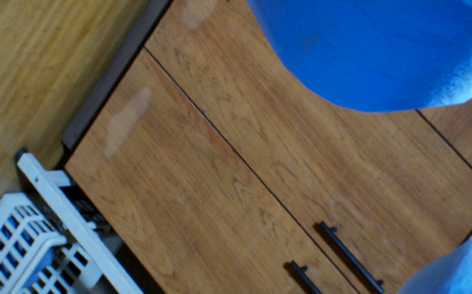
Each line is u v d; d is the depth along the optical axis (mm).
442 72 73
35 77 2386
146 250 2468
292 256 2321
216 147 2392
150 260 2464
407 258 2217
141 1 2509
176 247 2436
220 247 2391
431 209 2195
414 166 2209
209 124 2399
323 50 76
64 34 2361
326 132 2286
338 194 2277
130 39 2559
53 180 2544
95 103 2600
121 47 2569
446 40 69
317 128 2294
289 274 2324
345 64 76
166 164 2444
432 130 2193
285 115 2324
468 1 65
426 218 2200
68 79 2493
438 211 2189
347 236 2270
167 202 2444
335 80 78
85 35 2426
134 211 2480
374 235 2245
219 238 2392
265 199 2345
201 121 2407
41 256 2536
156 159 2455
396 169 2224
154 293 3023
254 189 2356
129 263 3055
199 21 2406
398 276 2225
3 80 2302
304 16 75
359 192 2258
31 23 2243
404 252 2219
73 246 2883
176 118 2432
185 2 2420
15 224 2650
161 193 2450
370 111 83
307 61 79
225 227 2385
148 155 2463
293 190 2318
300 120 2310
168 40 2438
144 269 3035
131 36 2557
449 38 69
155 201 2457
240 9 2364
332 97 82
